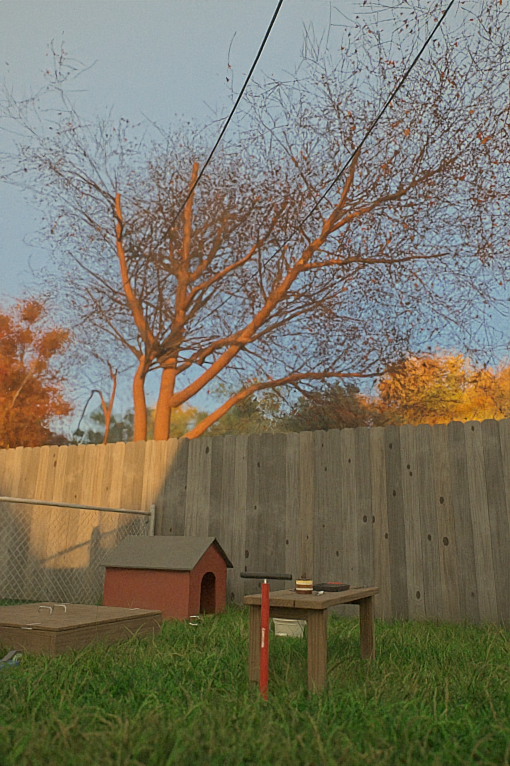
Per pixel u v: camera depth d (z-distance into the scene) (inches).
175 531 243.31
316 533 218.19
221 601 213.63
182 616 192.60
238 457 240.09
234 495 236.37
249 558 226.65
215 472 242.72
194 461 248.25
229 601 225.50
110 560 210.14
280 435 234.67
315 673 103.69
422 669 116.81
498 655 142.45
